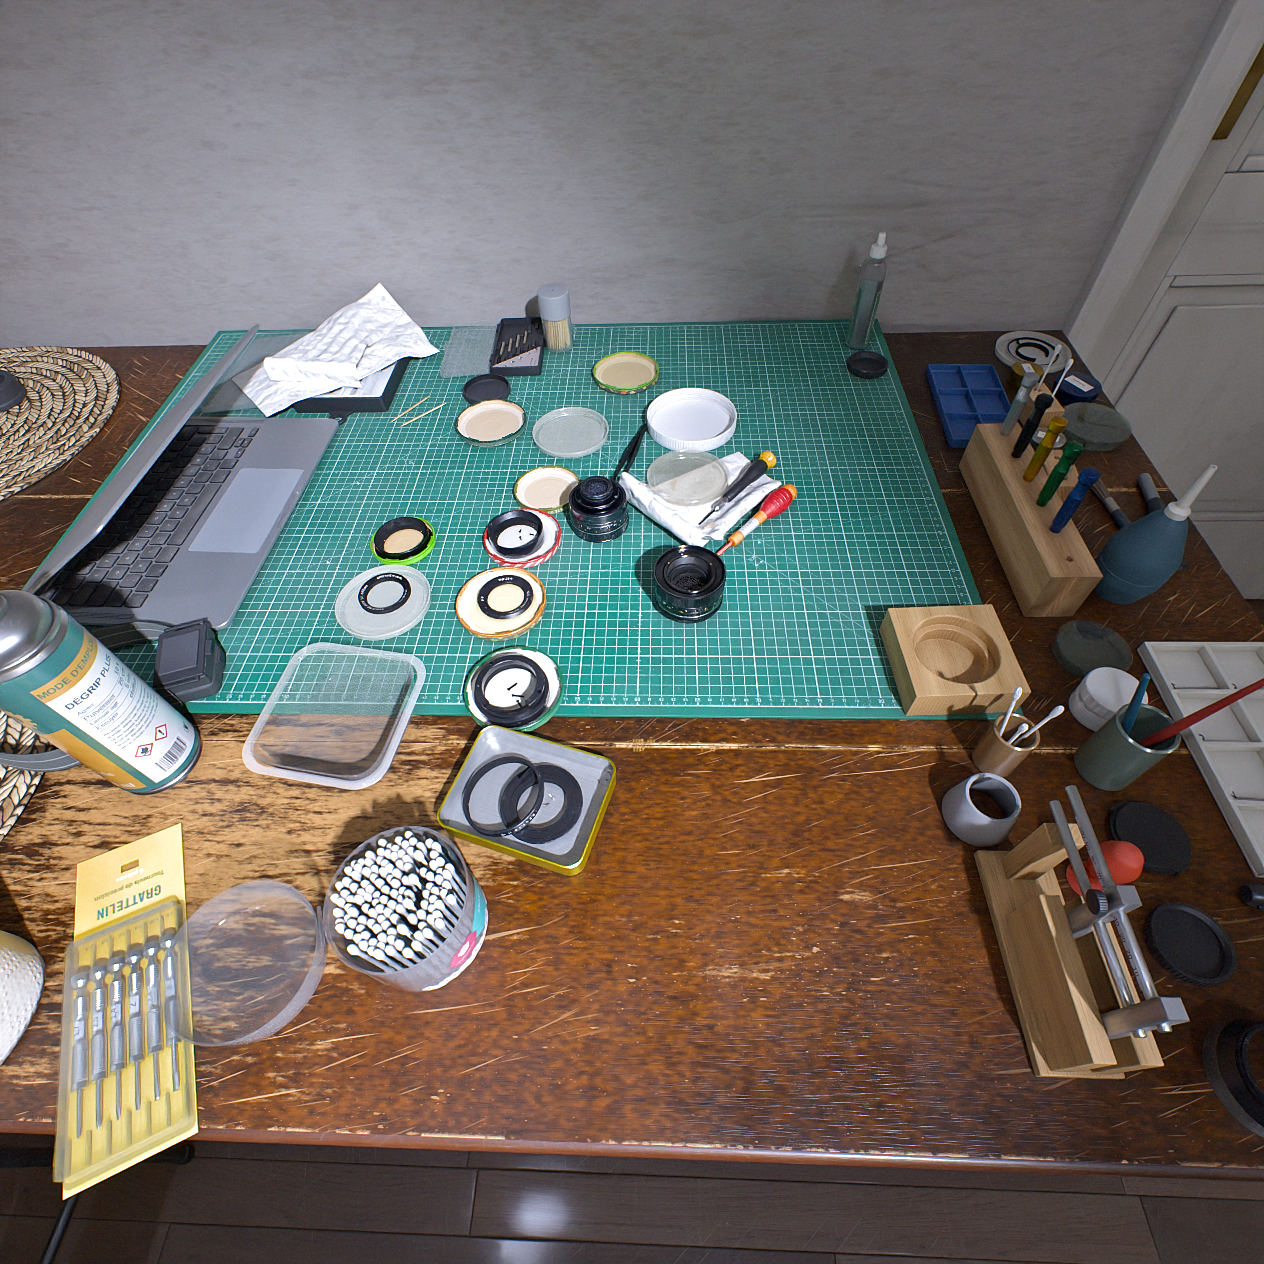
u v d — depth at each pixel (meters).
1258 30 0.673
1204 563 0.633
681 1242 0.915
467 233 0.862
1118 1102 0.389
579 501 0.651
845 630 0.597
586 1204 0.943
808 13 0.685
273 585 0.654
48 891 0.485
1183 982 0.424
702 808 0.505
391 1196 0.955
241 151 0.797
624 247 0.870
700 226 0.847
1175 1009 0.318
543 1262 0.908
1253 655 0.566
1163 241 0.944
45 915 0.474
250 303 0.944
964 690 0.521
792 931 0.451
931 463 0.733
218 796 0.525
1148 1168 0.381
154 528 0.692
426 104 0.755
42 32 0.716
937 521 0.675
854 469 0.727
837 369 0.843
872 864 0.476
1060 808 0.413
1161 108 0.738
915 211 0.826
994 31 0.692
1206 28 0.685
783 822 0.496
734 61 0.717
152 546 0.676
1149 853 0.465
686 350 0.882
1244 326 1.042
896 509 0.688
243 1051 0.420
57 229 0.873
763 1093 0.397
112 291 0.936
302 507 0.721
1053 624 0.597
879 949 0.442
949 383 0.817
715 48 0.709
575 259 0.883
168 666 0.553
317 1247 0.925
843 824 0.494
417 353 0.873
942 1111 0.389
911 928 0.449
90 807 0.523
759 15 0.687
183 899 0.476
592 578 0.645
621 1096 0.399
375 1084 0.407
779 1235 0.916
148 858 0.495
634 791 0.515
